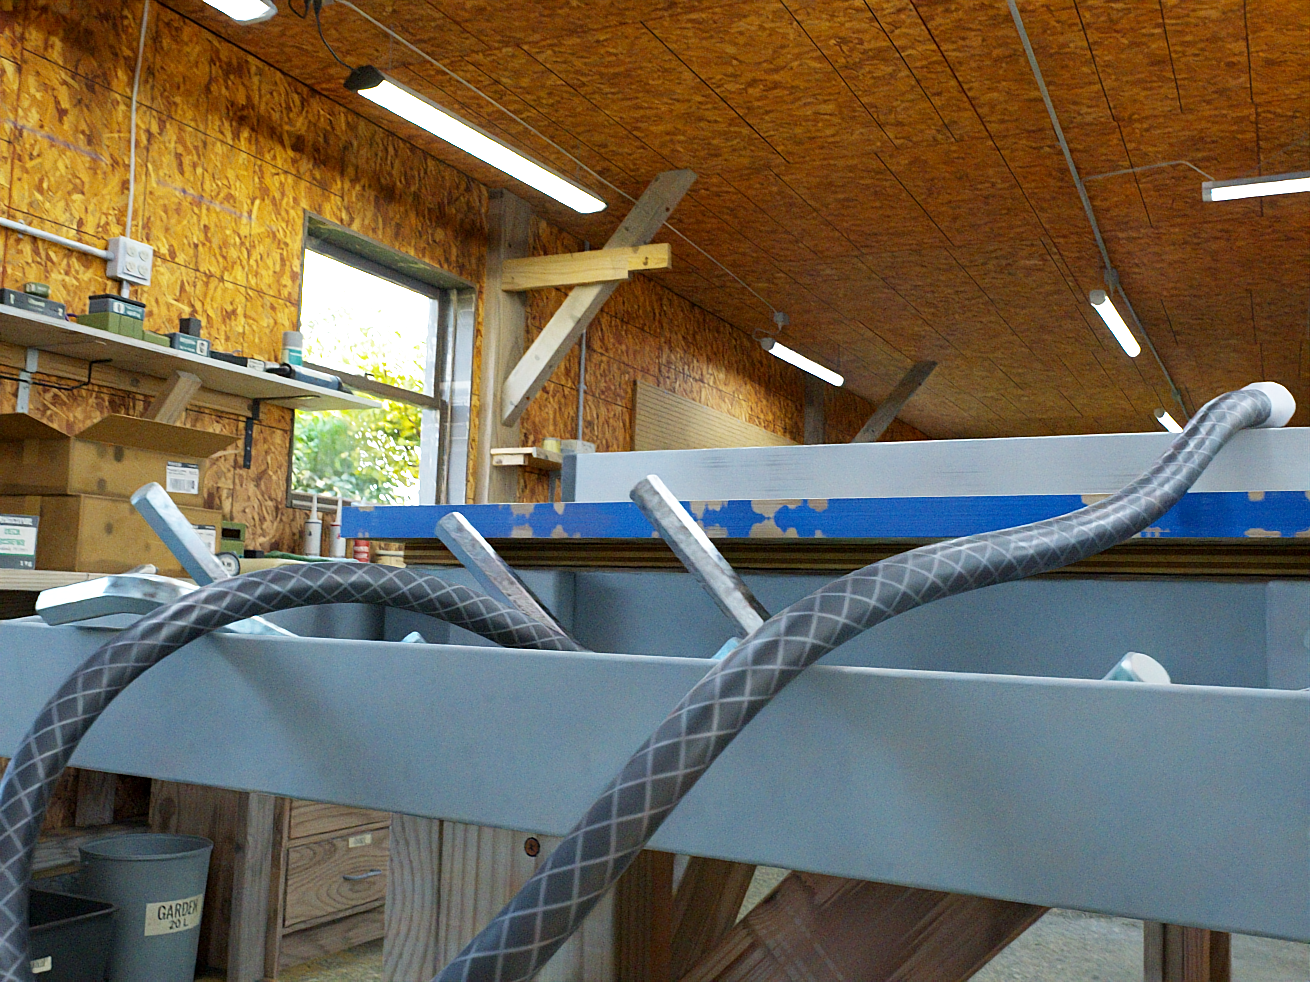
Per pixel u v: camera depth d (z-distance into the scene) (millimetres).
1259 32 3557
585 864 300
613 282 4935
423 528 687
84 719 420
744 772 348
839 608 342
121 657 432
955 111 4178
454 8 3584
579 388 5706
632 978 657
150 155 3573
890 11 3511
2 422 2817
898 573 358
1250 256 5658
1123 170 4660
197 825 3265
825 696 339
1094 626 536
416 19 3659
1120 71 3836
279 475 4018
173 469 3086
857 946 619
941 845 319
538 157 4738
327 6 3599
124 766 476
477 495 4979
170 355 3247
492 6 3564
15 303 2922
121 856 2848
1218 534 488
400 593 502
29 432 2853
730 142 4520
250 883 3077
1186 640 517
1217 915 287
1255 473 528
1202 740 292
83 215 3371
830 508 569
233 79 3860
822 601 342
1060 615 543
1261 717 286
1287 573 507
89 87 3392
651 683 366
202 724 457
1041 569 405
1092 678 534
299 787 430
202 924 3225
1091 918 4080
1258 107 4060
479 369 5023
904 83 3975
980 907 592
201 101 3744
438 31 3731
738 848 347
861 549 597
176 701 465
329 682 428
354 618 712
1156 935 2647
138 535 2966
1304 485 519
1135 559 536
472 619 517
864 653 585
